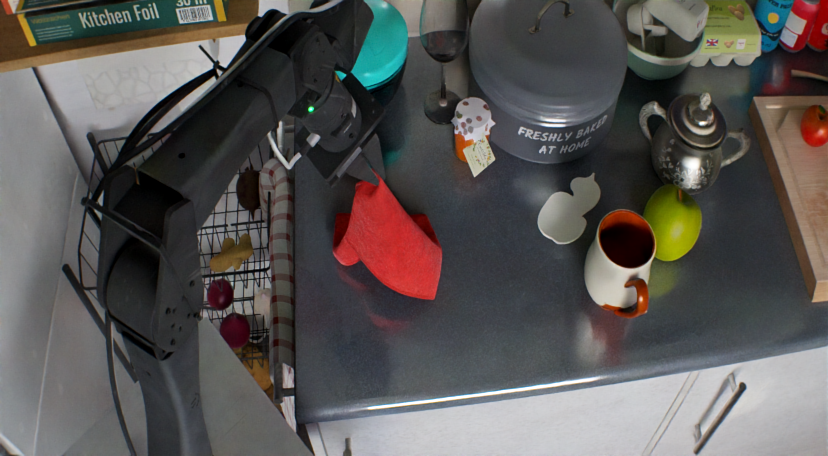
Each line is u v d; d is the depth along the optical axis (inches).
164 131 24.47
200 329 40.47
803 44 52.22
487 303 42.38
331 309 42.19
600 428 47.85
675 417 48.48
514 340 41.20
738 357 40.83
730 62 52.36
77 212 55.27
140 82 44.32
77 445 36.87
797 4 50.03
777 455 59.76
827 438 58.98
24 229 45.87
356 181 46.74
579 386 40.36
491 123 45.94
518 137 46.41
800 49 52.54
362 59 45.82
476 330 41.53
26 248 45.99
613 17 47.24
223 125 25.21
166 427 28.03
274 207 49.64
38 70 51.16
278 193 50.05
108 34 38.95
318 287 42.91
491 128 47.64
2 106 43.49
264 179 52.05
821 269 41.84
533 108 44.06
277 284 46.48
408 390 39.73
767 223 45.12
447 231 44.84
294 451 37.03
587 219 45.27
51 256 49.90
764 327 41.41
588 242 44.43
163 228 22.39
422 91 50.57
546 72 44.02
